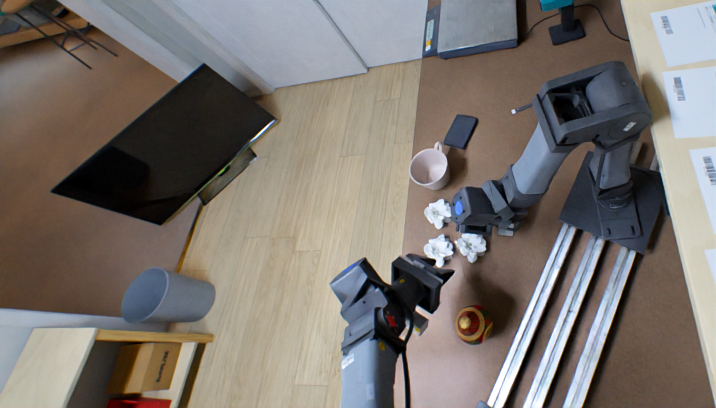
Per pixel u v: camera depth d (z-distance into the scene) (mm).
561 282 800
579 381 688
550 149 484
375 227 2009
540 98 507
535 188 612
